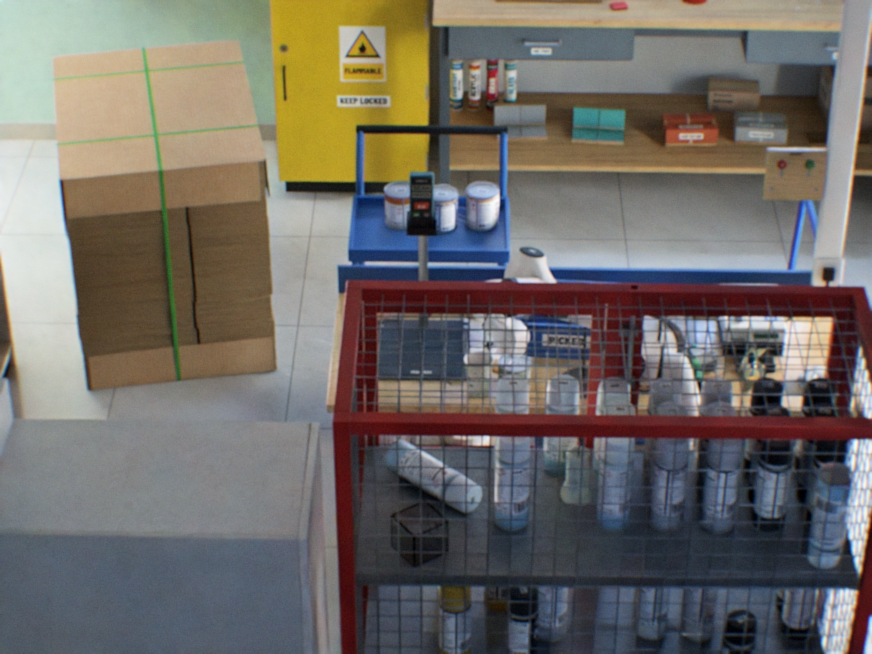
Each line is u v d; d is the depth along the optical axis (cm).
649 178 805.5
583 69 810.1
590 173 808.8
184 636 389.9
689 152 769.9
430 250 606.6
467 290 385.8
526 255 514.8
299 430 402.2
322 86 763.4
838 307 386.7
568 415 352.9
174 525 378.1
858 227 775.1
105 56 711.7
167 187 649.4
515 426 351.4
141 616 387.2
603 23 721.4
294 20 747.8
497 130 630.8
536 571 374.9
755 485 380.3
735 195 794.7
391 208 618.2
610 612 418.3
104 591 383.7
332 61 757.3
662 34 727.2
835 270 566.8
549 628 408.6
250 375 695.8
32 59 812.4
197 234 661.7
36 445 398.1
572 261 755.1
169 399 684.4
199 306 677.7
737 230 773.2
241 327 685.6
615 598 421.8
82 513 380.9
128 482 388.6
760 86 812.5
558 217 781.0
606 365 395.4
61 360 703.2
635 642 410.8
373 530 384.6
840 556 377.8
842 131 542.4
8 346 691.5
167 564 379.4
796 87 812.3
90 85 693.6
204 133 665.0
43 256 758.9
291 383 691.9
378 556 378.4
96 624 388.7
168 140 661.3
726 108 795.2
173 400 684.0
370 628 414.5
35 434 401.0
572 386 387.3
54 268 752.0
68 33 805.4
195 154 653.5
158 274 667.7
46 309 729.5
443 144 754.8
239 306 680.6
